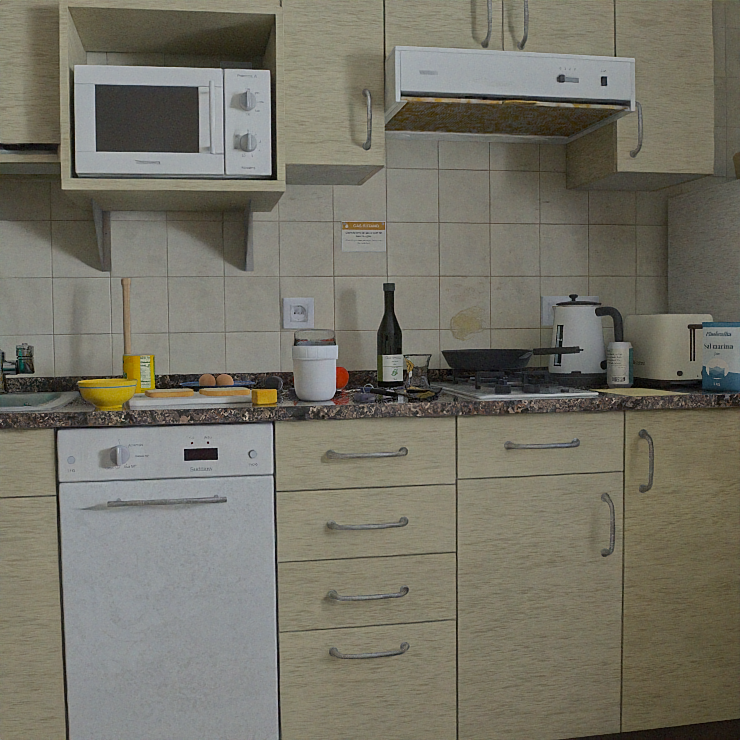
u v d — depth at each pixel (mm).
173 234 2498
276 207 2545
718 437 2181
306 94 2215
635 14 2358
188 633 1967
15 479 1896
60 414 1868
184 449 1942
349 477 2023
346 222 2578
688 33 2387
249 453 1965
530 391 2127
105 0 2054
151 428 1930
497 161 2653
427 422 2049
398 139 2592
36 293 2440
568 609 2132
